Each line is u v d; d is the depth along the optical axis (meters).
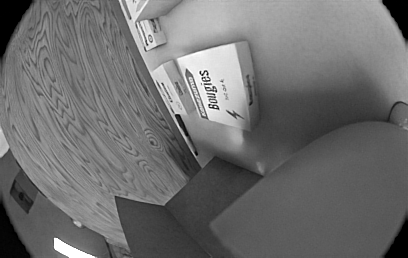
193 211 0.206
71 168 0.229
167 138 0.437
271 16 0.069
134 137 0.358
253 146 0.187
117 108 0.307
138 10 0.090
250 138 0.181
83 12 0.142
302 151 0.056
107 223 0.311
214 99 0.146
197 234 0.166
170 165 0.466
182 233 0.165
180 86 0.205
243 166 0.245
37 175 0.135
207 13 0.100
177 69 0.196
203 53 0.112
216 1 0.084
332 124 0.084
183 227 0.183
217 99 0.142
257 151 0.188
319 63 0.067
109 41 0.238
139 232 0.120
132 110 0.338
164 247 0.115
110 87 0.280
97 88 0.256
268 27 0.077
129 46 0.278
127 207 0.157
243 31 0.093
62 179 0.205
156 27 0.146
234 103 0.128
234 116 0.140
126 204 0.163
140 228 0.129
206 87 0.142
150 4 0.082
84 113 0.244
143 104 0.357
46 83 0.142
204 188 0.242
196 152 0.379
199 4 0.096
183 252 0.120
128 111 0.331
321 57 0.063
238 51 0.092
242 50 0.095
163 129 0.420
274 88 0.111
